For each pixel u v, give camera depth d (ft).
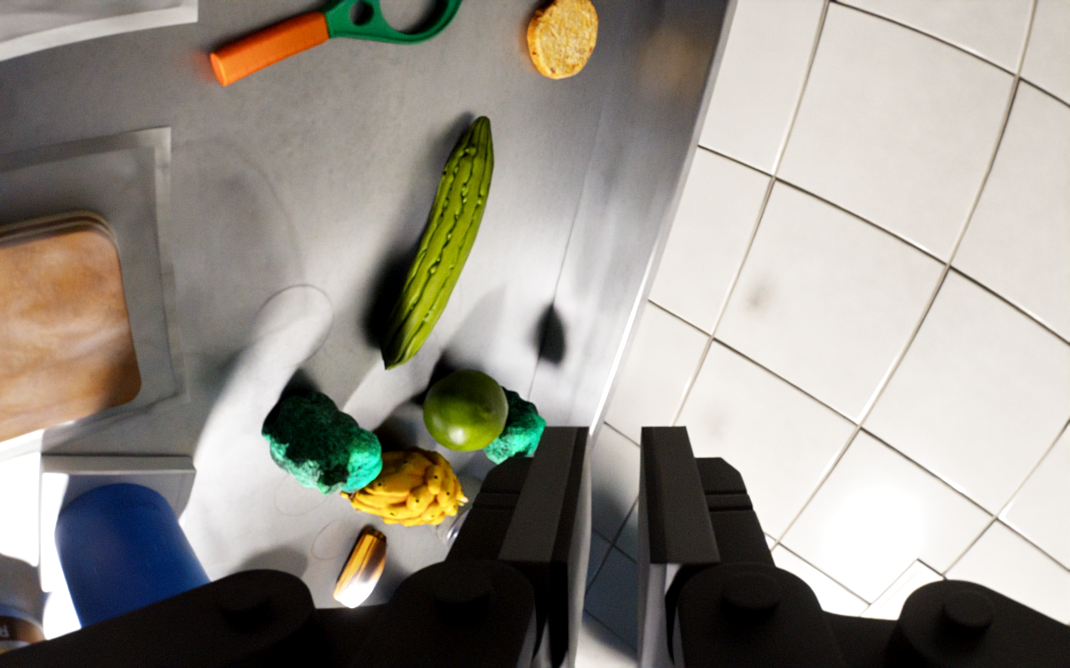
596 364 1.792
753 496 1.595
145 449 0.953
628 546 2.029
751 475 1.582
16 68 0.468
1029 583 0.979
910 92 0.979
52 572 0.798
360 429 1.131
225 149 0.811
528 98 1.273
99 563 0.712
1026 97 0.778
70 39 0.513
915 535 1.235
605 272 1.663
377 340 1.332
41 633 0.808
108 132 0.638
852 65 1.053
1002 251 0.932
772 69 1.197
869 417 1.279
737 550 0.176
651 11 1.288
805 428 1.420
